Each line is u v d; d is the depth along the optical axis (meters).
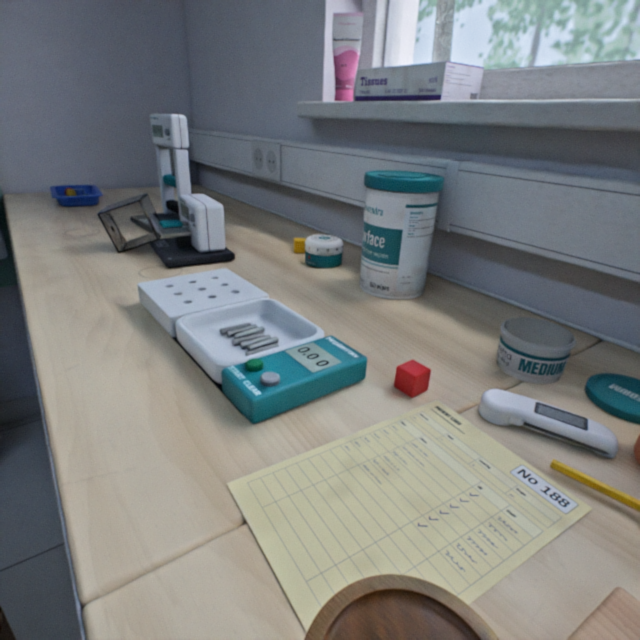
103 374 0.428
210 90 1.347
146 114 1.428
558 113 0.492
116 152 1.419
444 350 0.502
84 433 0.349
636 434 0.377
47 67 1.241
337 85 0.839
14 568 1.045
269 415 0.367
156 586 0.239
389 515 0.288
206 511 0.285
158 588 0.238
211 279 0.600
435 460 0.337
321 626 0.134
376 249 0.617
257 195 1.241
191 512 0.284
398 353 0.491
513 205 0.569
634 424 0.389
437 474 0.323
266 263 0.772
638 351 0.515
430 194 0.579
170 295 0.541
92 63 1.297
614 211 0.475
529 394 0.426
